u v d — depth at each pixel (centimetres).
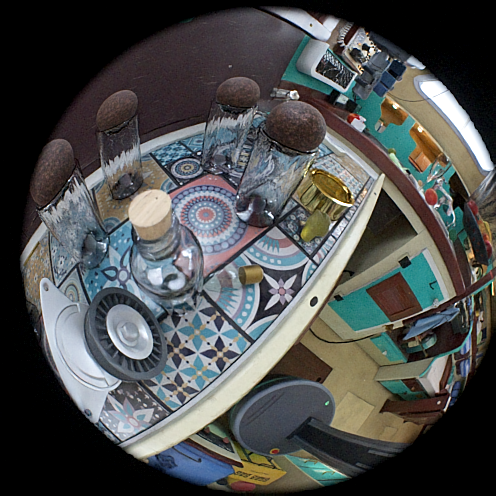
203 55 11.1
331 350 99.6
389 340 82.0
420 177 58.9
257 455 40.2
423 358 64.2
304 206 22.1
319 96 41.5
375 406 80.7
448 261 33.7
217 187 19.3
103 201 13.7
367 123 63.0
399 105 41.8
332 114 38.4
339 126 39.8
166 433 5.5
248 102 12.6
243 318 13.9
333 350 100.0
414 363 69.4
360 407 79.5
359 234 21.1
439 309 42.2
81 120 5.8
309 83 32.4
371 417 73.9
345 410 77.2
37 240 6.3
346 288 79.4
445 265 36.8
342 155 35.4
